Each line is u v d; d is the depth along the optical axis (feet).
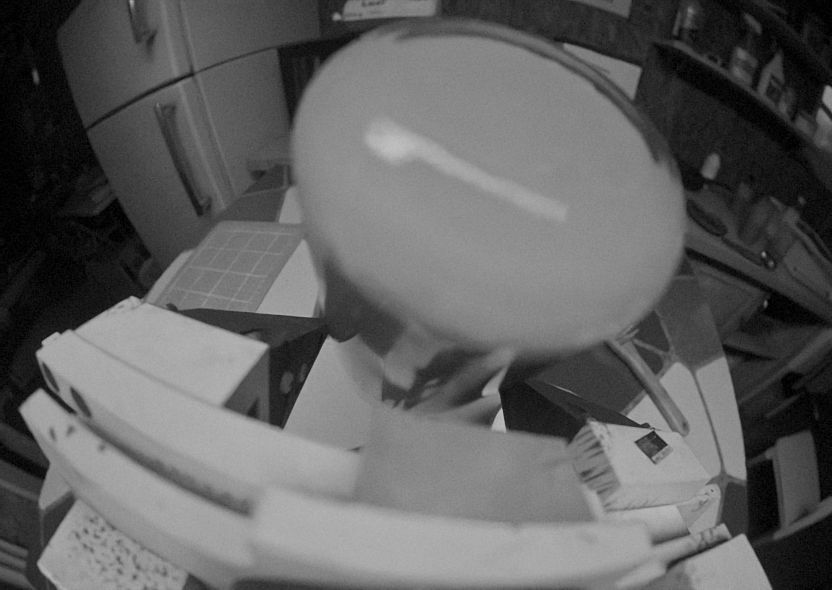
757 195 2.415
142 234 3.085
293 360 0.259
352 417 0.974
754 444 3.150
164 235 2.965
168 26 1.010
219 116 1.933
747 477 2.821
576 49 1.527
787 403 2.825
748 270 1.678
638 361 1.035
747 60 1.100
